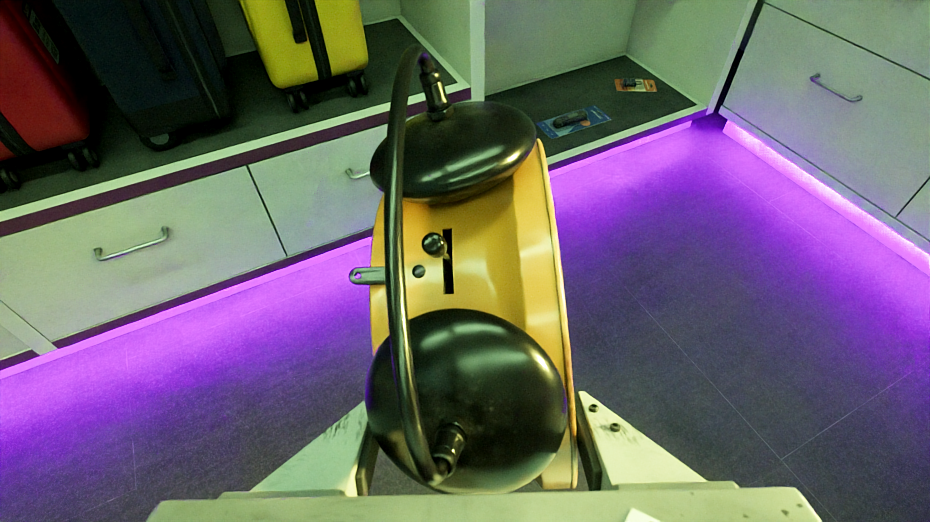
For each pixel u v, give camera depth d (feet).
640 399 3.810
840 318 4.272
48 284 3.382
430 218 0.478
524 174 0.467
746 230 4.956
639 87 5.870
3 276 3.205
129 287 3.690
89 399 3.846
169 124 3.249
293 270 4.647
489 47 5.465
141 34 2.792
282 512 0.274
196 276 3.903
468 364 0.363
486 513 0.271
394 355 0.294
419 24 4.428
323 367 4.009
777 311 4.324
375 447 0.440
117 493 3.399
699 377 3.925
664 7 5.653
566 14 5.647
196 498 3.375
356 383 3.915
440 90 0.443
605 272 4.622
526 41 5.639
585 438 0.424
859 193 4.636
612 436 0.416
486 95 5.812
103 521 3.287
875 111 4.275
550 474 0.464
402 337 0.295
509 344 0.366
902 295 4.424
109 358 4.078
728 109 5.584
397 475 3.461
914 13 3.801
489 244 0.452
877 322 4.243
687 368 3.976
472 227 0.465
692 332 4.194
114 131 3.546
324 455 0.400
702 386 3.875
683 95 5.760
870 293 4.442
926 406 3.755
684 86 5.800
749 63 5.155
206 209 3.558
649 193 5.321
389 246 0.307
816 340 4.134
